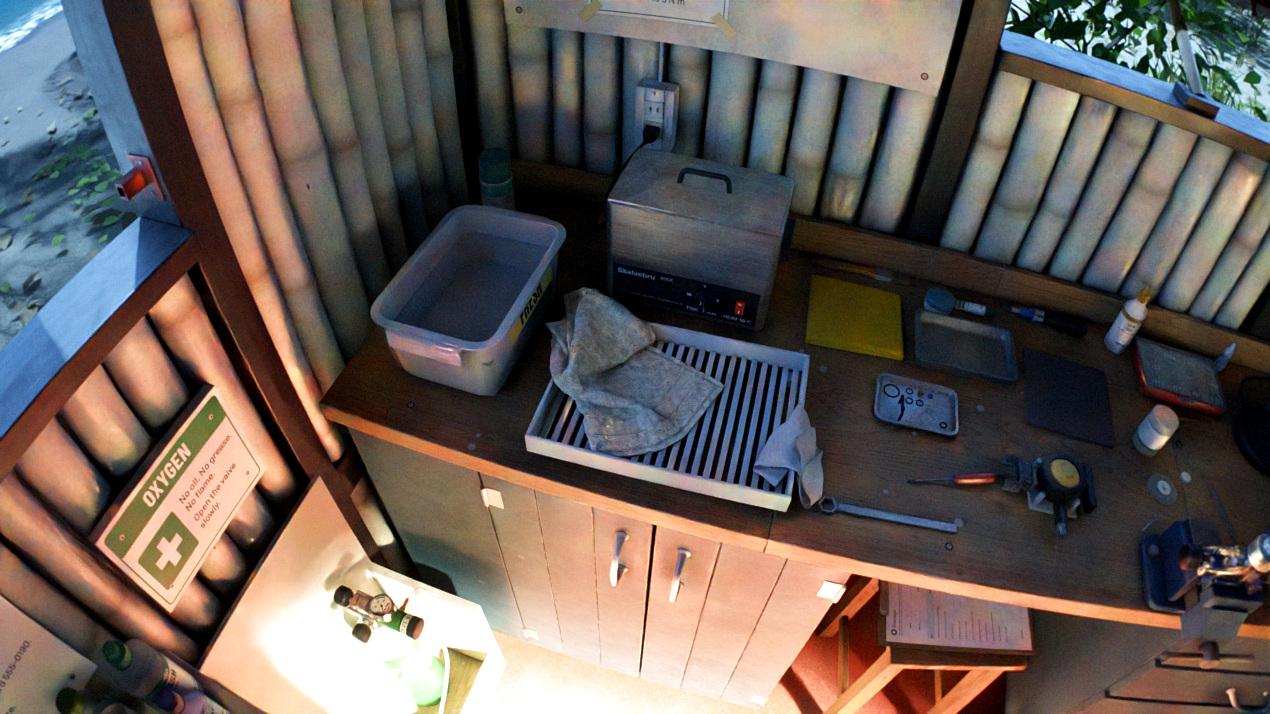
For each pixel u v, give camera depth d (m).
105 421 0.634
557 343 1.002
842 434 0.985
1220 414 0.997
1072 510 0.870
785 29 1.026
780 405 0.995
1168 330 1.125
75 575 0.597
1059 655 1.216
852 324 1.136
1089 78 0.895
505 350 0.983
